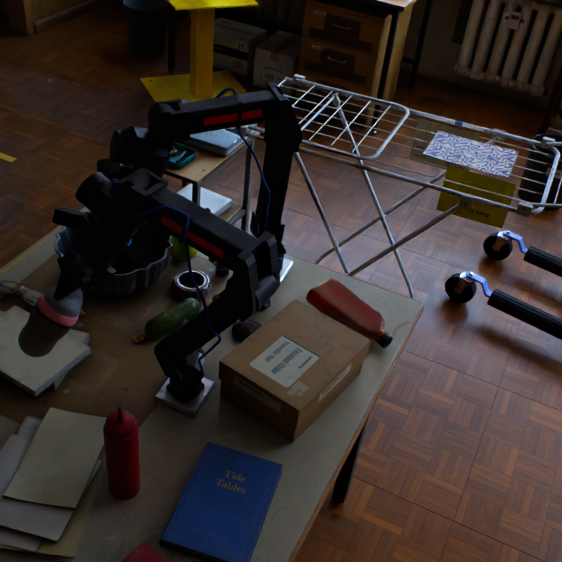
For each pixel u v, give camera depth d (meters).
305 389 1.348
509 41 4.414
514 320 2.913
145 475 1.286
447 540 2.109
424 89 4.599
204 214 1.161
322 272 1.790
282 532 1.225
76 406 1.390
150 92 4.154
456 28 4.508
